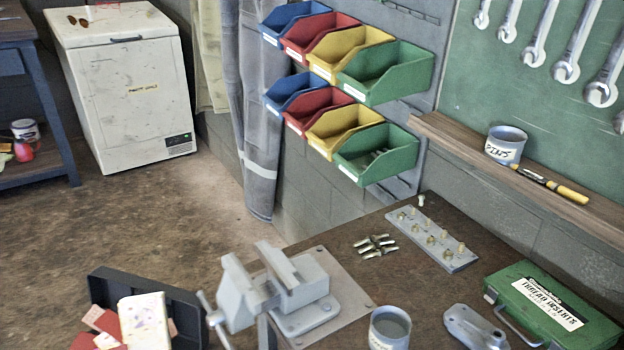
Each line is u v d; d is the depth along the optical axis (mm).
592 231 844
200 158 3098
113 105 2693
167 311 1734
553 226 1060
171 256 2360
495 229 1200
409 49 1238
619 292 987
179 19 2913
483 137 1086
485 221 1220
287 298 934
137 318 1609
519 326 981
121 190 2803
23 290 2198
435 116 1169
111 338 1709
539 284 1019
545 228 1082
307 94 1557
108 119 2717
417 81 1186
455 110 1146
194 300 1627
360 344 933
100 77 2589
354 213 1770
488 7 997
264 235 2489
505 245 1172
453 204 1300
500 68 1011
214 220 2585
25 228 2532
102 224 2556
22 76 2966
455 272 1093
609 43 830
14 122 2897
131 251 2389
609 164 884
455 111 1147
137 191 2796
